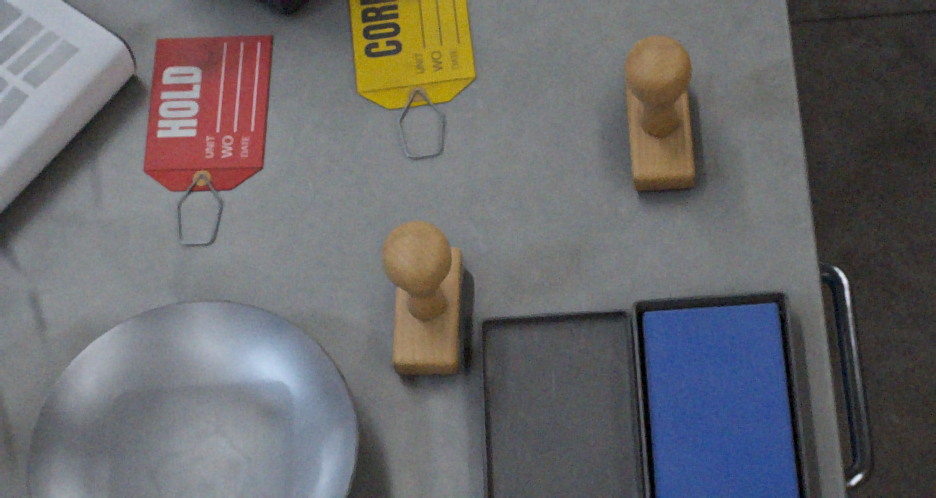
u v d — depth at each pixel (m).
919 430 2.084
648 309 1.084
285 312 1.109
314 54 1.181
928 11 2.304
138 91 1.179
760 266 1.101
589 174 1.134
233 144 1.157
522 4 1.186
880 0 2.317
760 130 1.138
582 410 1.068
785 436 1.042
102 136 1.167
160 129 1.165
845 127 2.246
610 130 1.145
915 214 2.193
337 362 1.094
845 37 2.297
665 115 1.108
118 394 1.077
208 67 1.181
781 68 1.155
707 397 1.054
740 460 1.038
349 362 1.093
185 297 1.118
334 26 1.189
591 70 1.163
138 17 1.201
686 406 1.053
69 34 1.159
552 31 1.177
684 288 1.099
